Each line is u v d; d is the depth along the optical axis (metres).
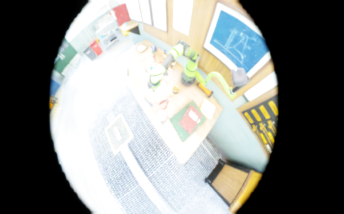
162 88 0.774
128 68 0.927
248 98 0.397
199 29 0.427
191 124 0.598
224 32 0.307
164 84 0.788
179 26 0.535
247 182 0.438
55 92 2.396
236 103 0.520
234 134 0.703
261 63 0.215
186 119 0.614
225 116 0.721
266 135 0.306
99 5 2.125
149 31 0.916
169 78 0.820
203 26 0.389
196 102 0.710
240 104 0.486
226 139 0.891
